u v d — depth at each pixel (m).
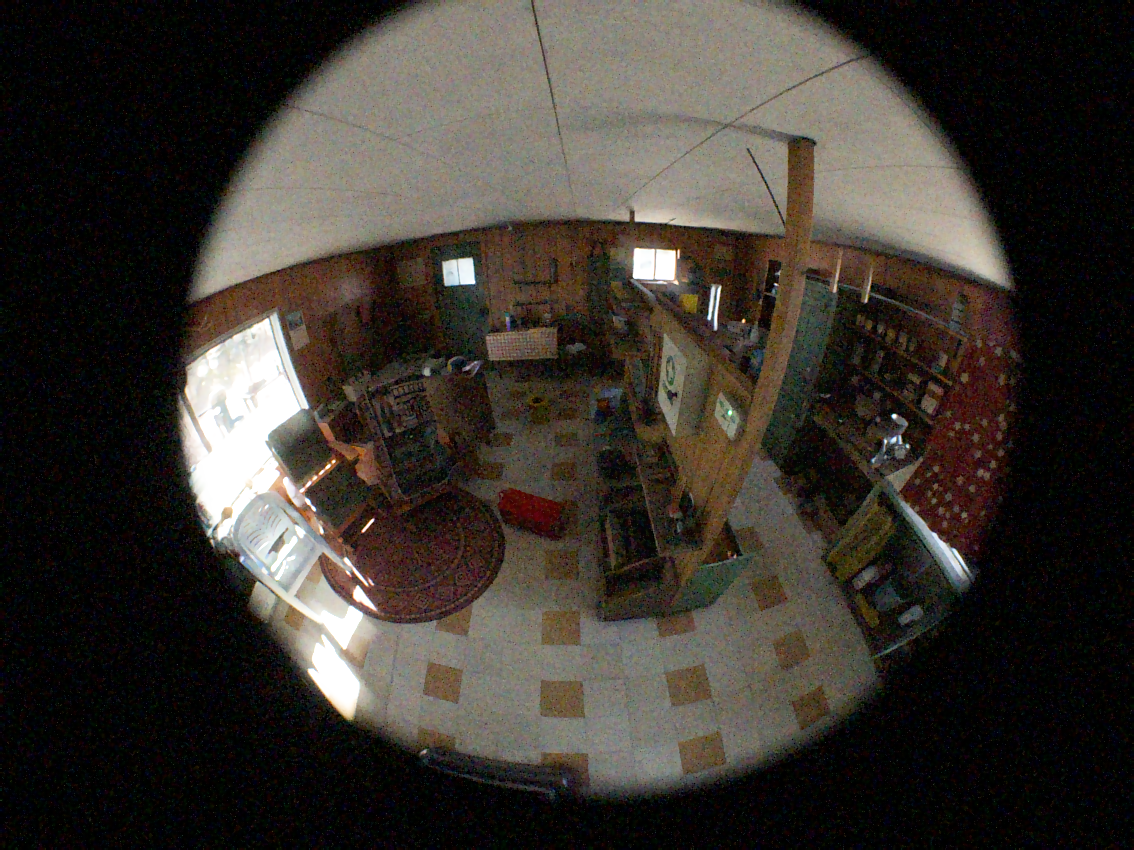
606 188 1.152
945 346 0.910
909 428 1.226
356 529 1.542
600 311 3.800
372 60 0.101
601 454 1.673
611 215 2.551
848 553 1.191
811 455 2.343
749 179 0.714
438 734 0.487
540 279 3.732
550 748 0.560
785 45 0.111
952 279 0.771
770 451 2.534
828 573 1.324
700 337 1.006
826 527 1.612
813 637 0.949
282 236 0.578
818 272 2.150
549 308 3.934
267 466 1.271
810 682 0.685
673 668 0.997
